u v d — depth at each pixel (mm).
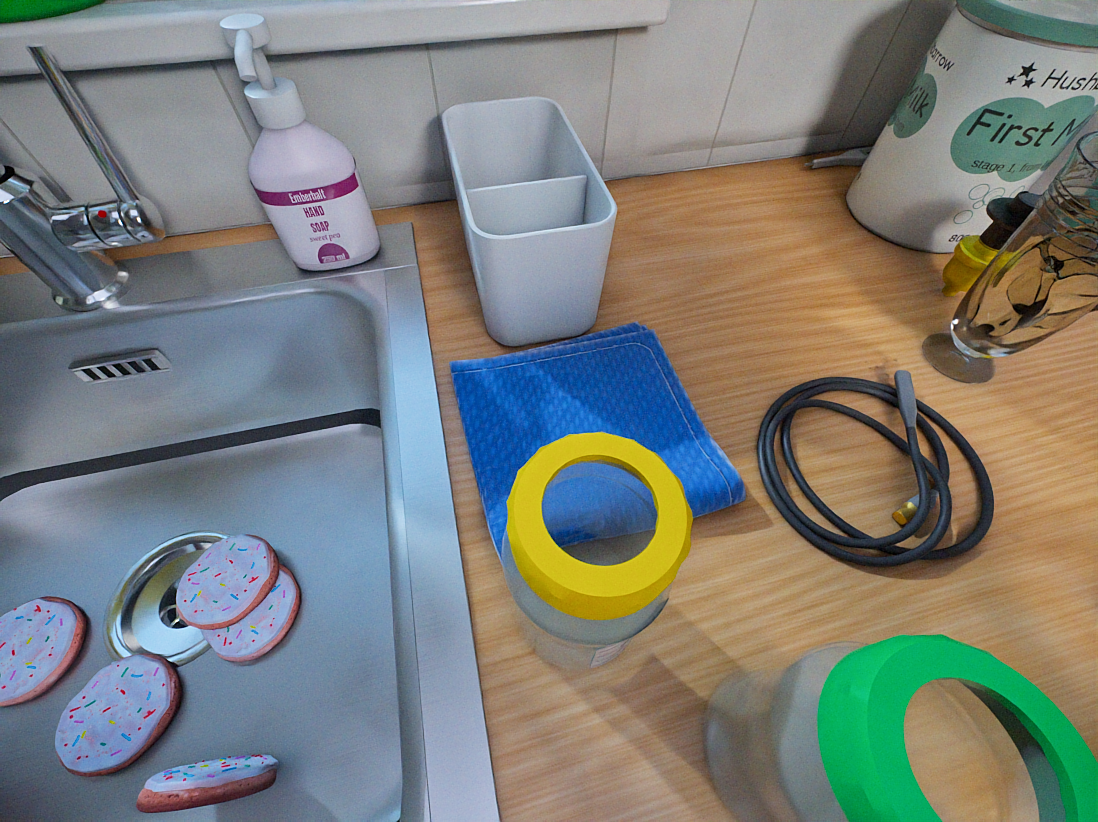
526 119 382
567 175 368
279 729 354
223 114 363
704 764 214
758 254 421
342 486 465
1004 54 319
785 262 415
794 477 293
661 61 408
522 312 322
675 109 445
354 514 449
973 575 264
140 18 290
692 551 269
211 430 474
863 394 334
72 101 290
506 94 400
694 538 274
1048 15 304
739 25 400
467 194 311
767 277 404
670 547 144
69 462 459
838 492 291
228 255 405
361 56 355
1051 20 296
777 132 490
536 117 381
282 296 383
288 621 389
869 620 250
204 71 340
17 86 323
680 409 310
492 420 309
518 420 309
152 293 378
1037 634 247
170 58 307
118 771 338
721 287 396
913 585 260
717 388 336
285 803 329
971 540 270
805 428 317
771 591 257
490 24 333
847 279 404
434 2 317
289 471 474
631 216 451
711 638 244
